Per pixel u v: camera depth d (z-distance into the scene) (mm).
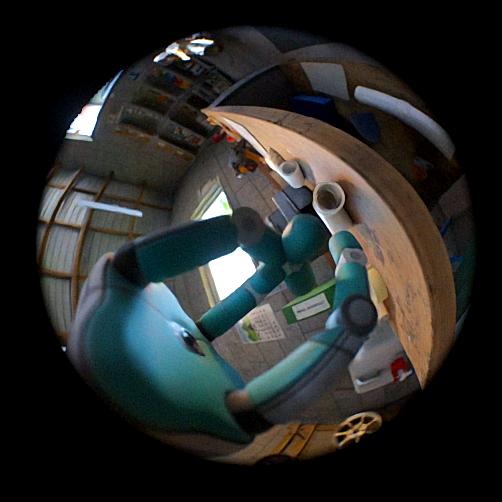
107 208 990
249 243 51
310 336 636
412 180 262
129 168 1475
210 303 1263
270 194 938
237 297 75
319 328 616
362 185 59
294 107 600
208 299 1283
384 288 100
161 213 2373
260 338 839
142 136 1015
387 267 80
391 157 326
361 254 53
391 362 118
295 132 83
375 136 316
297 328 697
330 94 285
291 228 54
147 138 1116
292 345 690
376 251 96
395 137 191
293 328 713
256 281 75
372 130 297
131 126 734
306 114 671
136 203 1688
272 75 313
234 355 986
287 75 300
